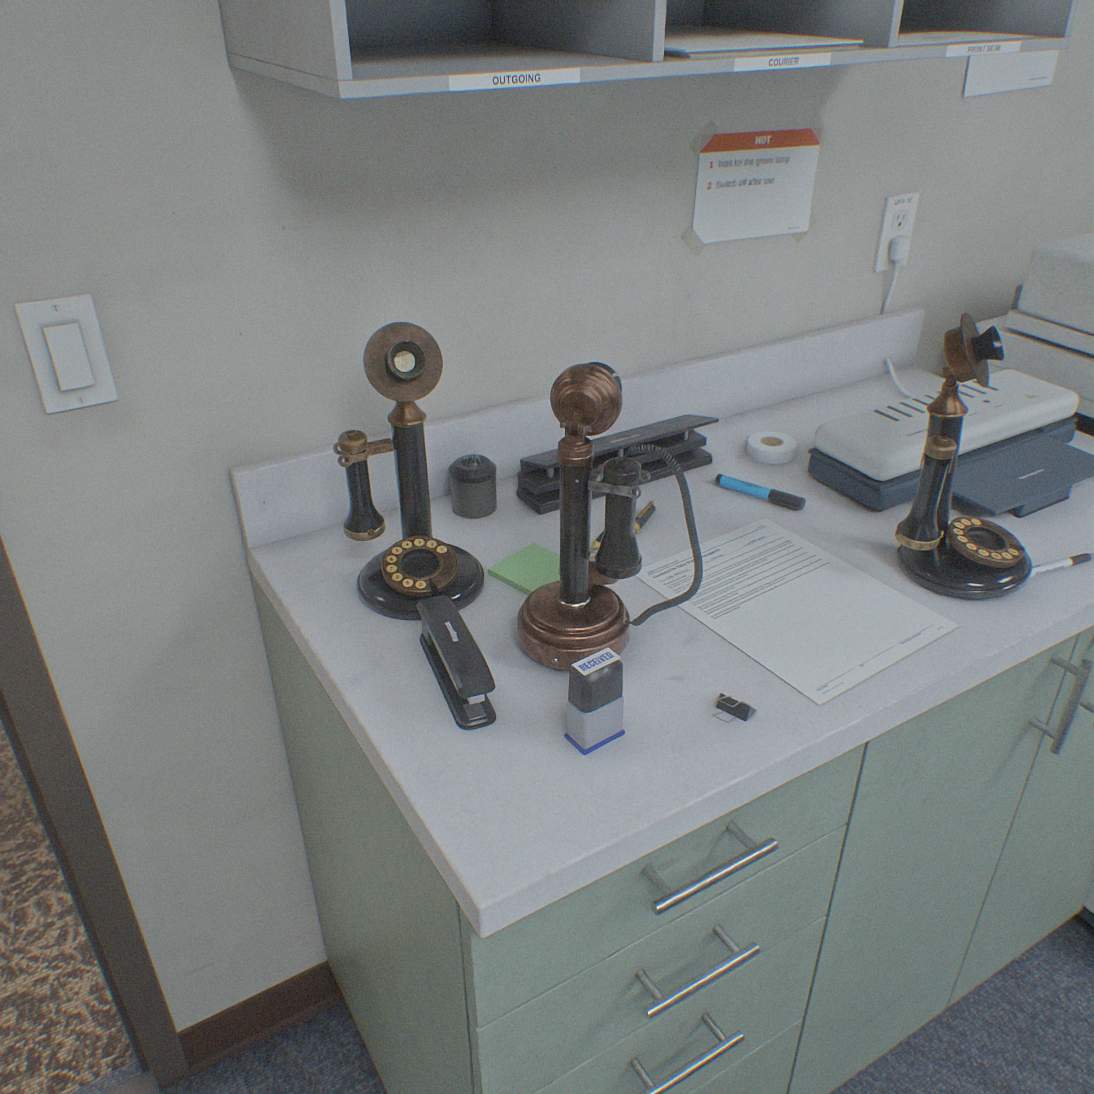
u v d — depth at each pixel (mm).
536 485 1202
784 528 1180
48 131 872
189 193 957
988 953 1494
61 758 1149
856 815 1030
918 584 1074
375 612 1029
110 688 1155
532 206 1162
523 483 1225
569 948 847
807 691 918
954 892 1293
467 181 1104
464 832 772
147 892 1324
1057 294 1418
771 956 1078
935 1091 1499
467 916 743
